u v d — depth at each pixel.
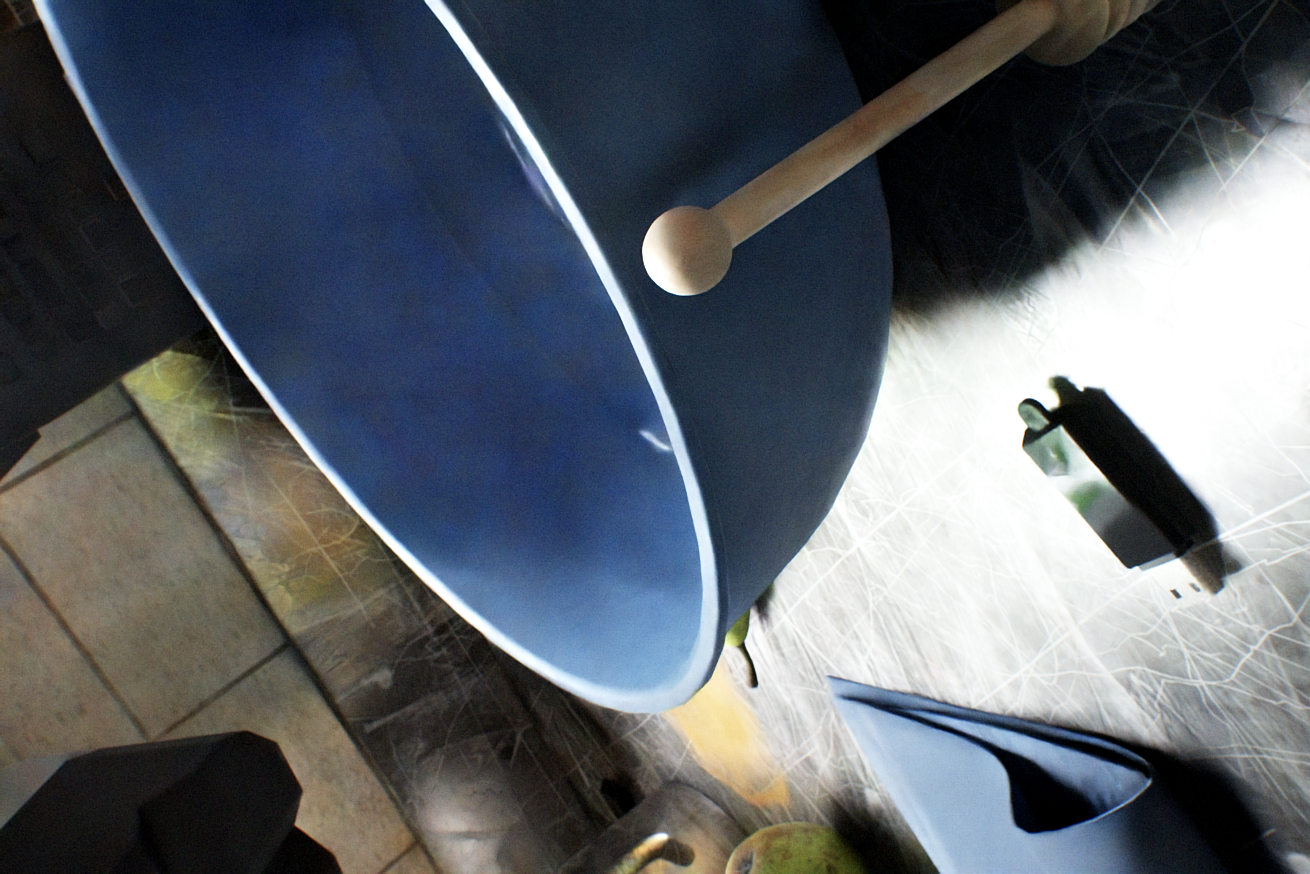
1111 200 0.276
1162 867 0.364
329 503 0.748
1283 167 0.245
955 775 0.448
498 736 0.824
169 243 0.406
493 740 0.823
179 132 0.396
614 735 0.732
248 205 0.413
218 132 0.402
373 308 0.430
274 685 0.766
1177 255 0.272
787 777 0.581
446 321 0.433
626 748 0.729
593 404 0.420
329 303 0.426
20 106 0.451
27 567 0.691
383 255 0.430
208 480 0.711
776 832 0.549
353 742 0.789
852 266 0.260
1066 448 0.314
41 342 0.461
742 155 0.235
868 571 0.431
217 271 0.413
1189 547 0.311
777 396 0.250
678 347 0.229
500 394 0.429
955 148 0.299
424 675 0.792
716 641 0.268
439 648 0.795
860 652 0.466
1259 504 0.294
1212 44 0.242
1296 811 0.344
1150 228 0.273
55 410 0.467
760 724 0.570
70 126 0.461
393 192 0.427
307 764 0.783
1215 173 0.255
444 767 0.807
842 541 0.432
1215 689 0.339
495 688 0.819
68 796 0.073
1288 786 0.340
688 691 0.294
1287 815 0.347
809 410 0.260
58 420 0.690
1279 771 0.340
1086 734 0.392
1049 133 0.278
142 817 0.070
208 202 0.407
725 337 0.236
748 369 0.242
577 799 0.863
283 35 0.398
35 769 0.077
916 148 0.308
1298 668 0.314
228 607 0.747
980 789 0.440
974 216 0.307
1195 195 0.261
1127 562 0.321
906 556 0.409
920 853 0.523
